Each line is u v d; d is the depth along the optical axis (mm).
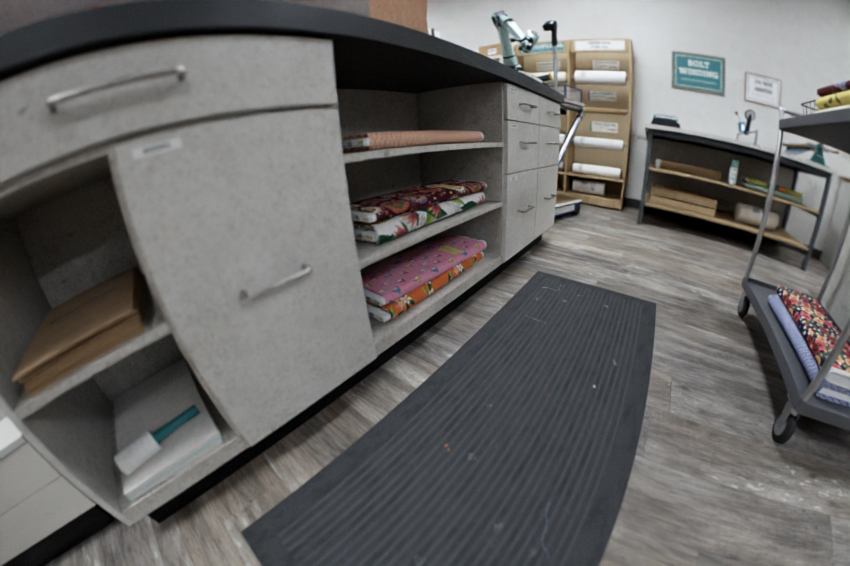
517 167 1173
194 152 329
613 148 2418
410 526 465
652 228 2076
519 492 514
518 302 1179
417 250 1147
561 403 711
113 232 496
